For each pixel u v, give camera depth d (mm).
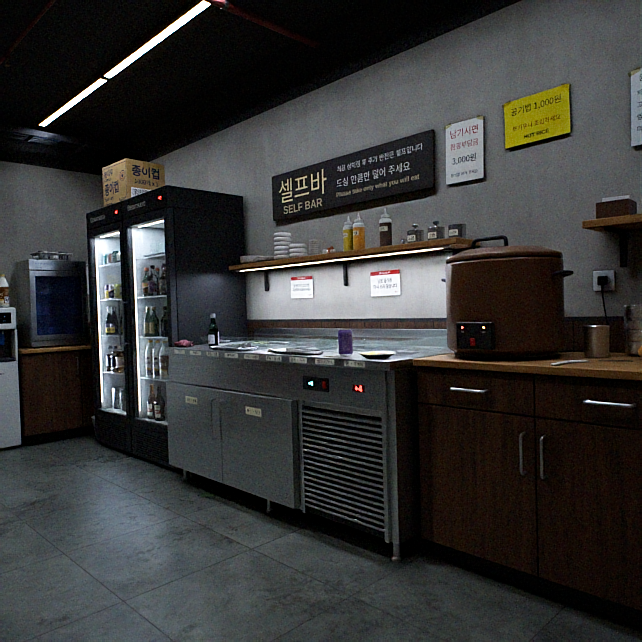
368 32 3187
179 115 4674
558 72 2434
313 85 3522
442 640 1771
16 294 4972
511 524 2033
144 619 1944
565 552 1896
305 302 3650
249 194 4033
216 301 3868
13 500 3244
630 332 2120
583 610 1917
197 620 1928
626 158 2254
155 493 3292
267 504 2932
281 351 2706
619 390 1755
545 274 2074
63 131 5215
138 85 4212
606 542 1800
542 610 1925
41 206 5123
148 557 2435
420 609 1954
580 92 2372
